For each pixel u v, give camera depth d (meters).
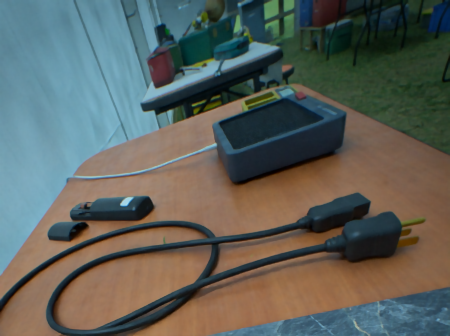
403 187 0.271
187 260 0.297
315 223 0.255
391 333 0.173
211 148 0.460
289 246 0.262
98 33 1.270
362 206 0.245
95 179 0.610
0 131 0.521
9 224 0.496
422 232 0.225
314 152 0.352
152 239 0.351
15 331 0.304
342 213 0.248
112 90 1.310
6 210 0.496
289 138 0.339
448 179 0.259
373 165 0.314
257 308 0.223
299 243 0.261
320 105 0.372
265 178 0.371
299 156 0.354
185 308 0.248
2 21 0.600
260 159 0.354
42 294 0.340
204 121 0.666
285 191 0.333
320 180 0.326
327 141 0.343
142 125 1.834
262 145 0.343
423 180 0.269
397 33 3.759
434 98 2.100
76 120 0.859
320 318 0.195
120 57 1.616
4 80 0.564
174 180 0.465
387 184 0.282
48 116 0.702
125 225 0.403
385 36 3.845
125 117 1.445
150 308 0.248
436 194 0.250
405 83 2.473
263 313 0.217
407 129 1.903
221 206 0.355
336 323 0.189
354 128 0.393
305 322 0.197
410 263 0.208
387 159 0.313
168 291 0.271
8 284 0.387
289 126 0.368
